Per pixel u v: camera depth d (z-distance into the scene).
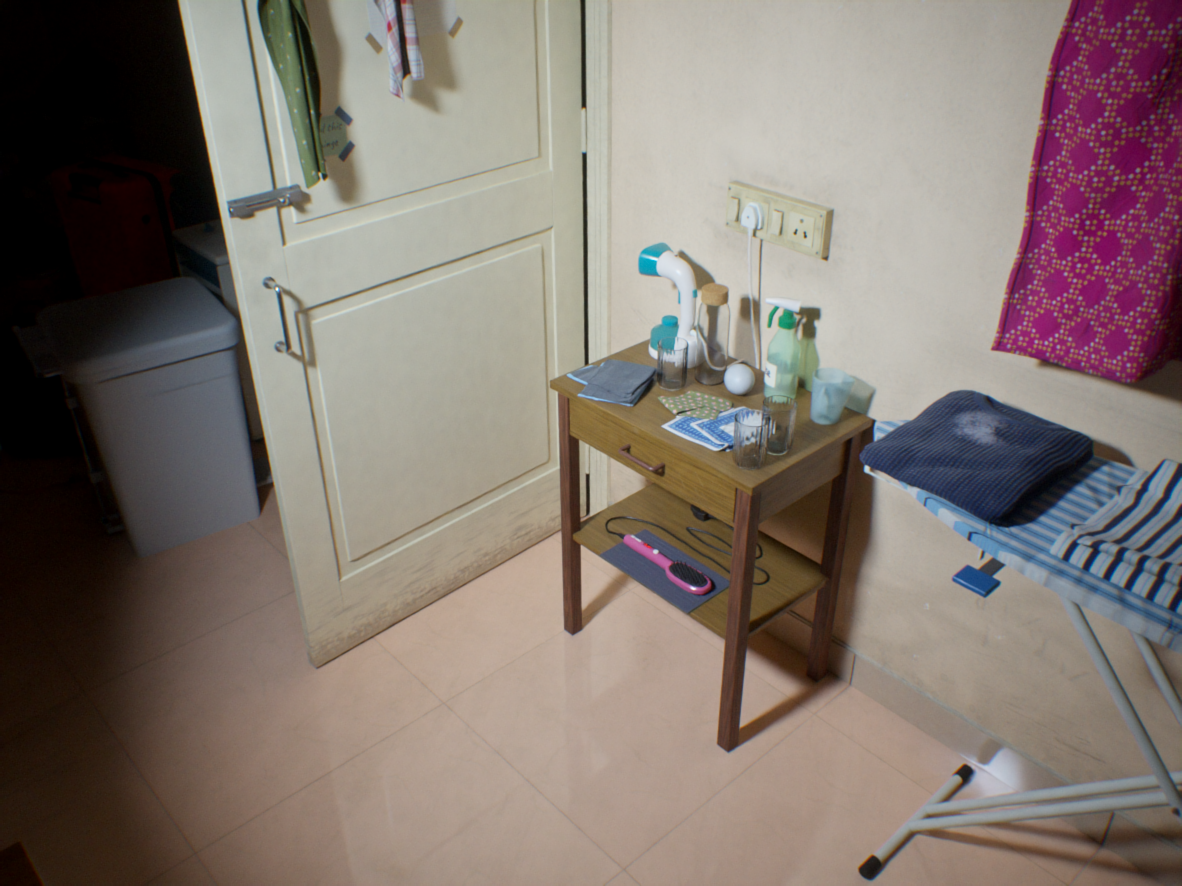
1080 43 1.506
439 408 2.514
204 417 2.847
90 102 4.659
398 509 2.543
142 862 2.086
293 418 2.223
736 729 2.297
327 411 2.283
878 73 1.872
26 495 3.212
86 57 4.681
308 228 2.089
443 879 2.047
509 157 2.378
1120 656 1.927
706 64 2.157
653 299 2.537
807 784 2.239
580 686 2.494
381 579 2.587
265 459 3.284
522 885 2.035
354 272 2.194
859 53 1.886
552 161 2.471
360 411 2.347
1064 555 1.498
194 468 2.902
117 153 4.713
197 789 2.241
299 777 2.266
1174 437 1.708
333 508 2.405
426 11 2.086
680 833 2.135
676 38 2.192
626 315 2.635
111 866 2.079
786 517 2.461
